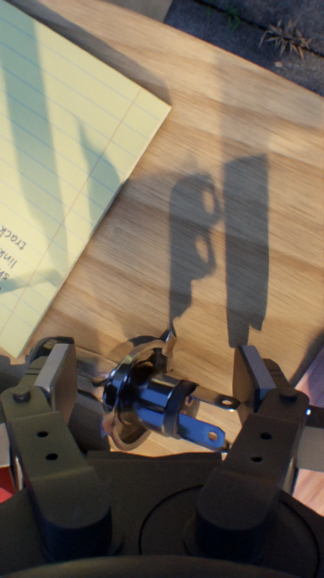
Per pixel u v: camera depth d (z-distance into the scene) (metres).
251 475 0.087
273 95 0.152
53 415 0.109
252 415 0.109
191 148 0.164
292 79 0.748
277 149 0.156
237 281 0.172
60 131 0.171
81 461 0.092
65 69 0.164
